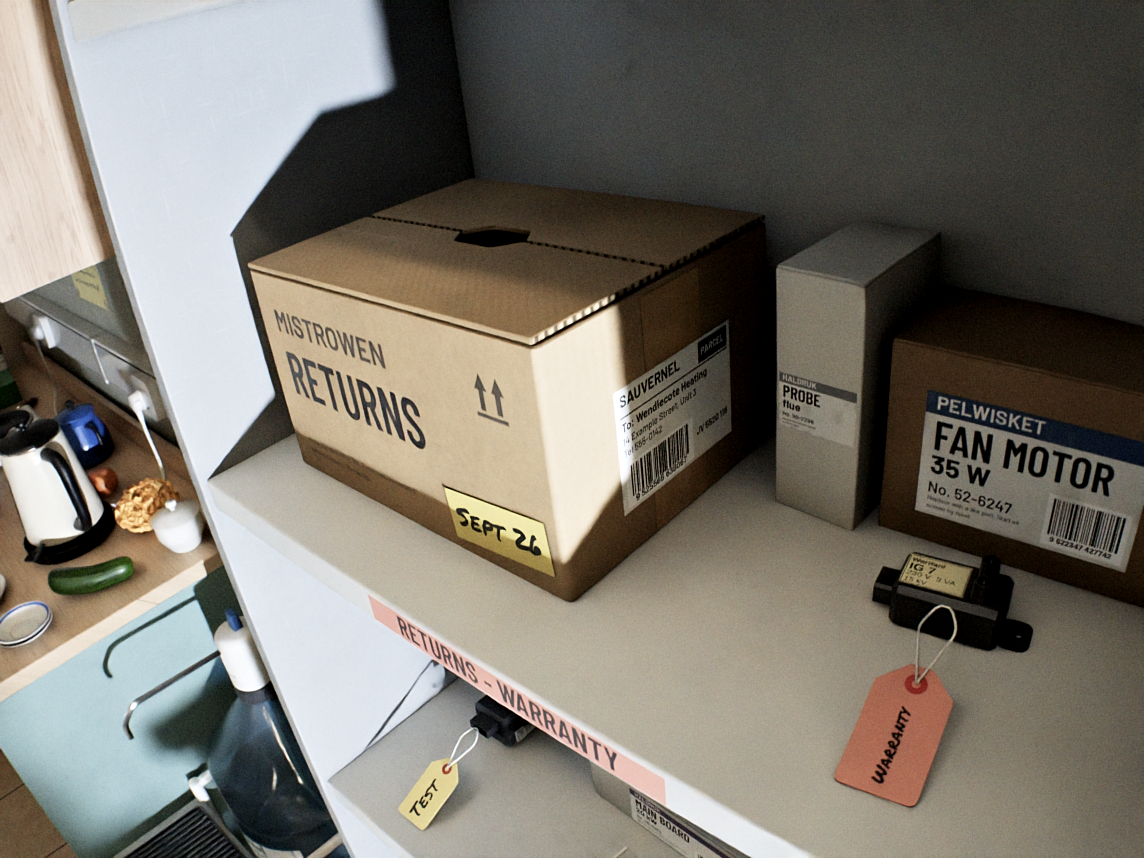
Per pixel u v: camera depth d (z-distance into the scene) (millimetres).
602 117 582
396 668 778
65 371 2083
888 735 333
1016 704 344
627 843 662
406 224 546
